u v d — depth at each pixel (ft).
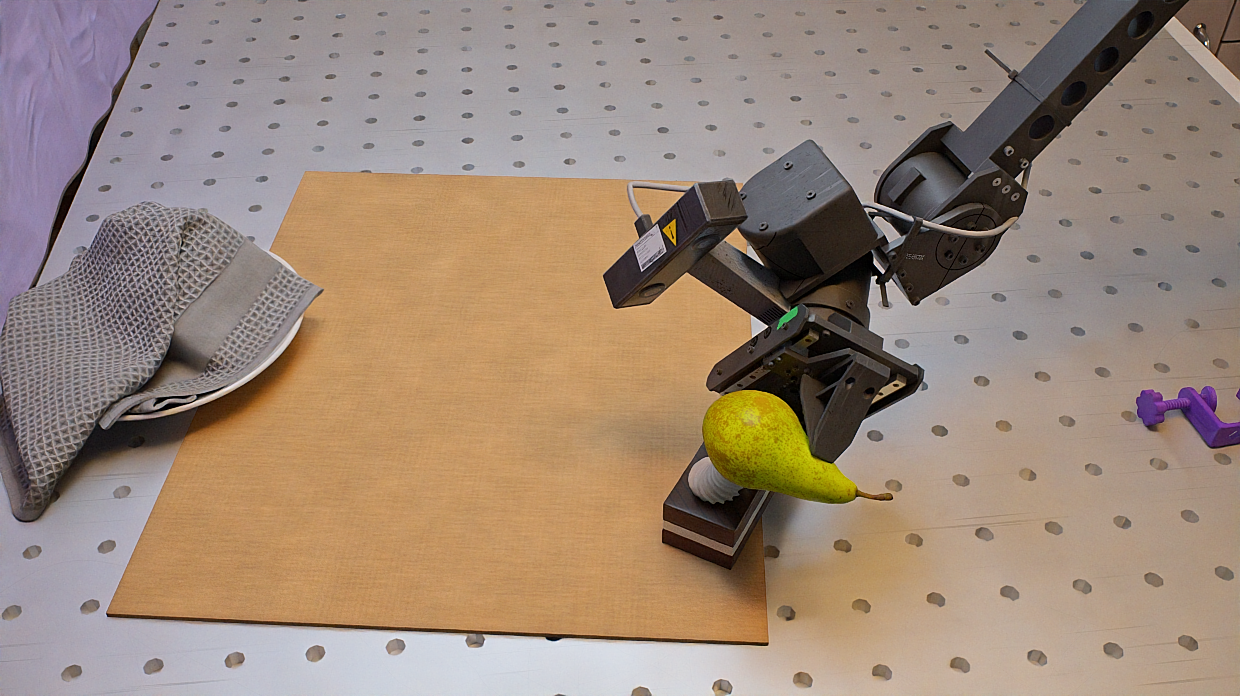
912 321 3.247
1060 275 3.404
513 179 3.754
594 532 2.666
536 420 2.936
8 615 2.531
